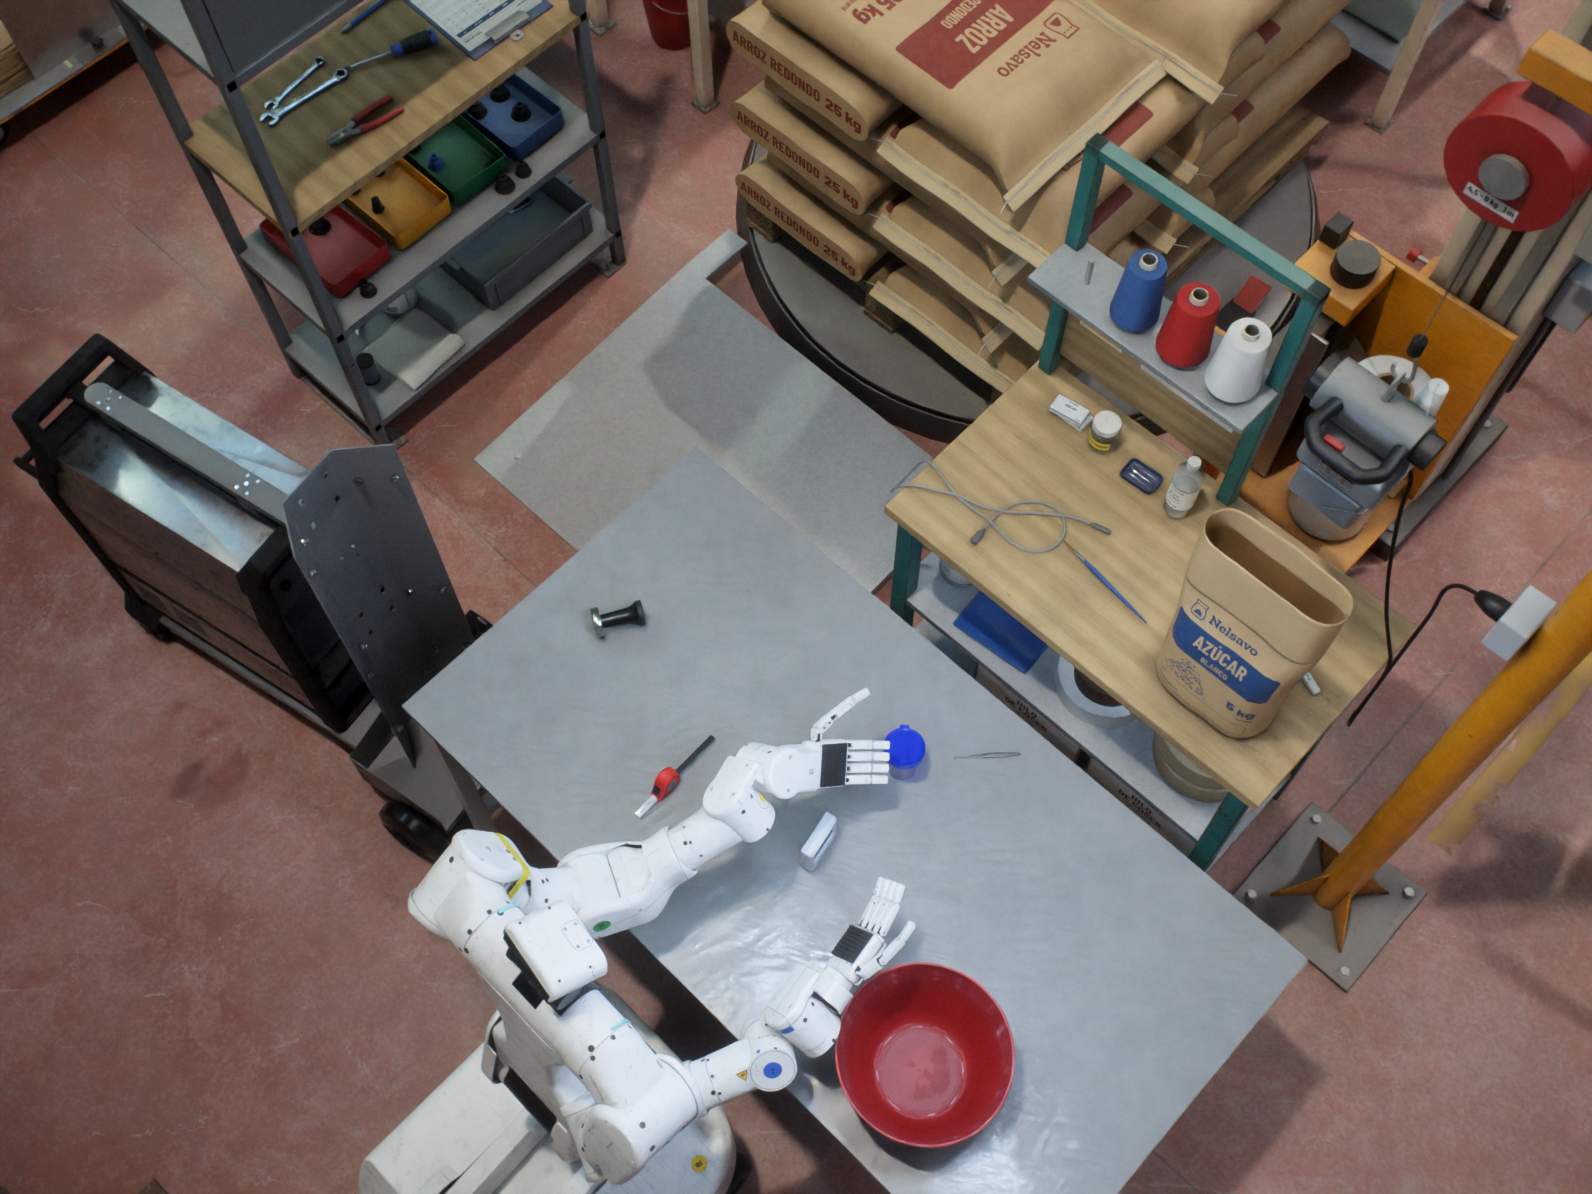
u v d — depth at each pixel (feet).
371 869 12.722
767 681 10.499
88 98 16.145
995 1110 8.860
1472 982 12.266
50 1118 11.964
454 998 12.282
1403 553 13.821
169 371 14.755
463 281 14.452
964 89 11.838
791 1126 11.856
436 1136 10.661
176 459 10.959
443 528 14.027
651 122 15.968
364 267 12.967
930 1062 9.435
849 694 10.453
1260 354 9.229
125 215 15.521
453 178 13.493
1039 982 9.645
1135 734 11.381
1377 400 8.383
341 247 13.195
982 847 10.003
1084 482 10.904
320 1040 12.166
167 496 11.214
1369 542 13.344
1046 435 11.067
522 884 8.672
